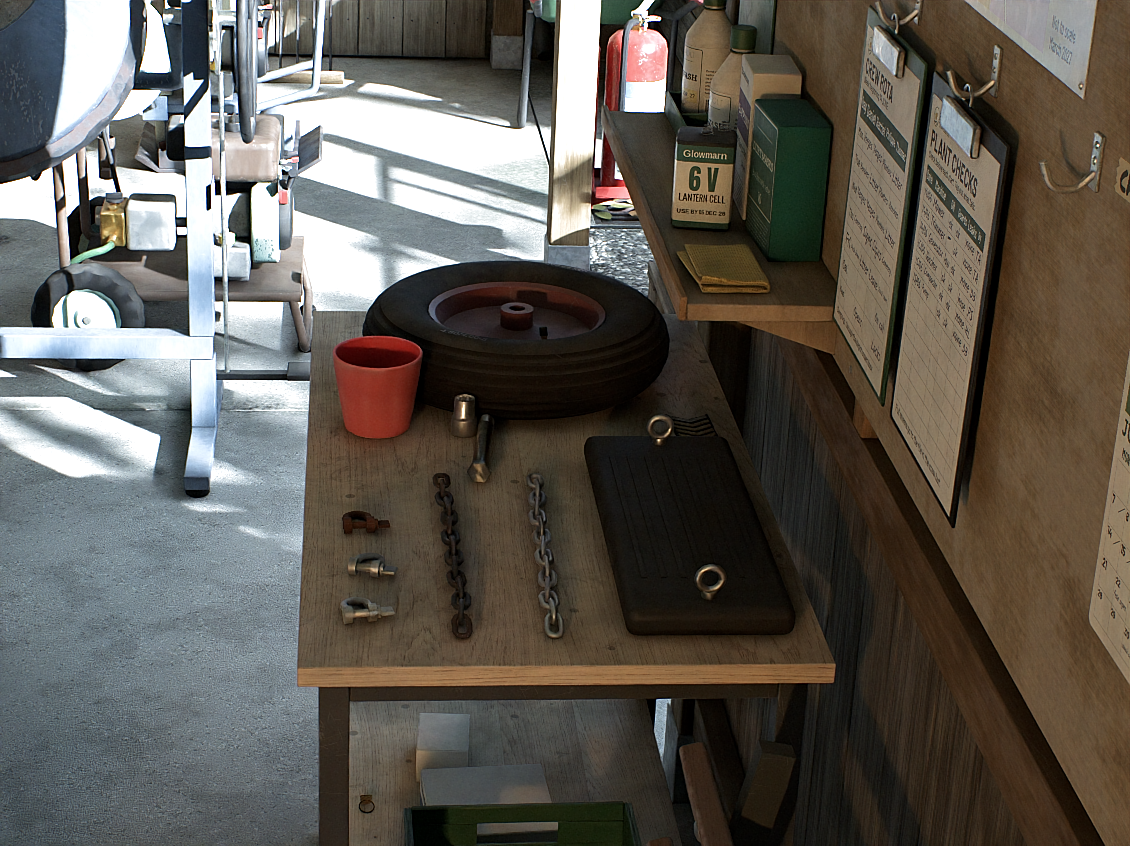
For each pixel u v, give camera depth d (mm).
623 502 2356
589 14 5256
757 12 2732
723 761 3130
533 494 2418
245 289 4940
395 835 2837
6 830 3225
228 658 3725
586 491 2458
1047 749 1695
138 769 3393
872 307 2036
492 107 7150
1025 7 1660
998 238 1731
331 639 2117
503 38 7587
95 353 4420
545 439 2588
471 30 7672
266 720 3544
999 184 1656
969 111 1740
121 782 3357
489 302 2844
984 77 1771
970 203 1730
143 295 4887
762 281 2255
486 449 2506
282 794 3345
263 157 4823
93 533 4143
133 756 3427
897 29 1963
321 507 2389
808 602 2231
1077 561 1541
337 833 2163
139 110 4872
